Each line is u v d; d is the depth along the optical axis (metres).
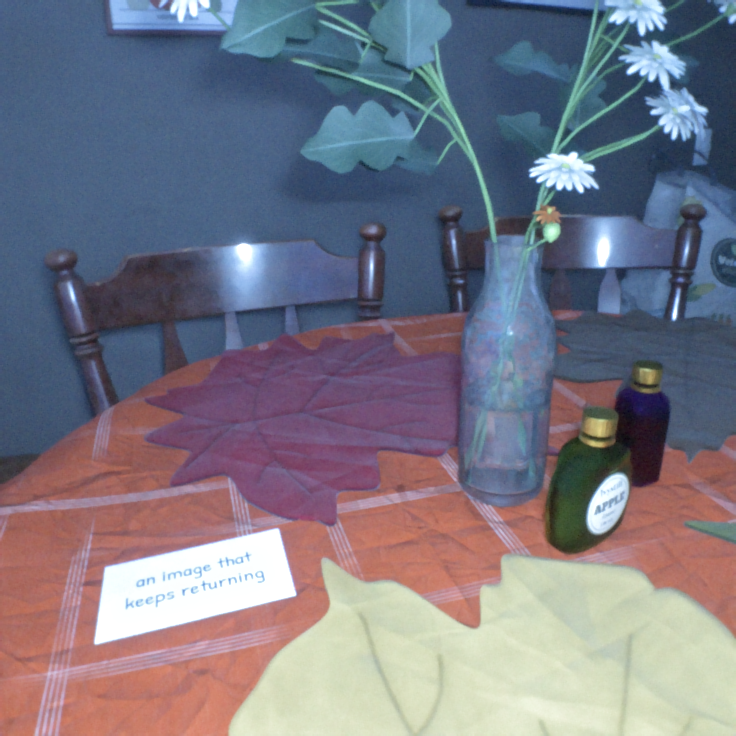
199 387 0.736
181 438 0.626
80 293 0.863
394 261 1.667
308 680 0.350
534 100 1.696
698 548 0.452
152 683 0.353
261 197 1.456
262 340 1.574
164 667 0.364
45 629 0.391
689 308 1.803
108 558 0.459
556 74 0.458
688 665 0.350
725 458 0.571
